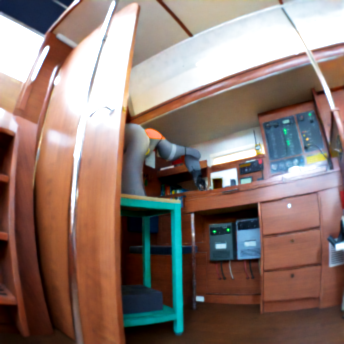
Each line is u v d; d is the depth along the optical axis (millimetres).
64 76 1380
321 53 1208
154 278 1574
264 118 1933
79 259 772
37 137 1323
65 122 1119
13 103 1210
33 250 919
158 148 1743
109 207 734
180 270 1033
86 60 1216
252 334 821
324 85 998
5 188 812
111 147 806
